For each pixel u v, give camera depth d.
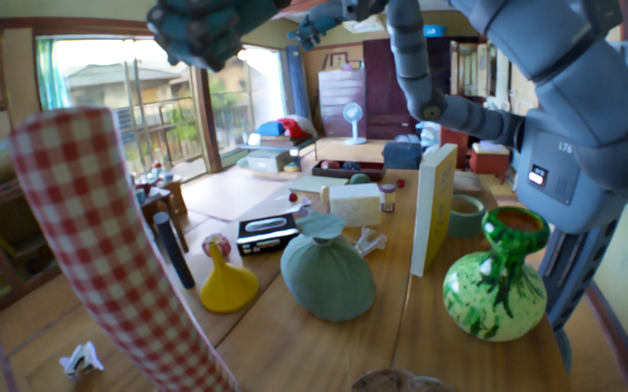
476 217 0.400
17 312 0.580
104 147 0.080
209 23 0.110
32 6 0.796
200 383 0.119
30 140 0.052
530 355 0.180
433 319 0.259
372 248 0.398
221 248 0.376
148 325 0.096
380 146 3.900
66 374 0.117
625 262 0.641
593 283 0.827
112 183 0.084
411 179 0.711
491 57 2.335
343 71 4.315
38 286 0.811
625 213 0.700
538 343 0.190
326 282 0.257
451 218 0.420
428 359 0.207
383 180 0.717
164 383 0.102
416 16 0.340
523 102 1.947
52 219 0.063
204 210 1.999
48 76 1.081
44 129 0.056
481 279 0.223
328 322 0.269
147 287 0.099
